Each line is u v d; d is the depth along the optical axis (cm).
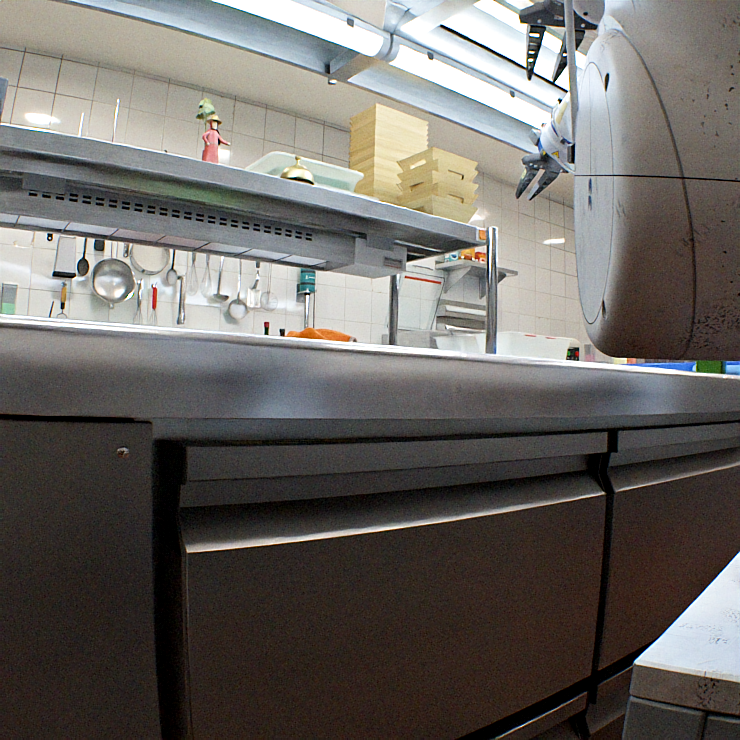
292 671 47.0
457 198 173.1
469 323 454.4
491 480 64.9
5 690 34.8
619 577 75.5
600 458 74.3
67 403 36.9
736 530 100.5
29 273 279.7
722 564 96.9
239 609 44.6
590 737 72.8
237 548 44.8
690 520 88.1
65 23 257.5
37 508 37.5
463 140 408.9
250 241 145.6
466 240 168.6
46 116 283.2
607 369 72.0
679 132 20.8
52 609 37.5
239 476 45.1
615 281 23.8
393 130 186.3
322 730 48.4
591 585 71.6
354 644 50.7
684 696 19.2
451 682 57.4
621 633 76.2
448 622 57.2
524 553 63.9
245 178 128.7
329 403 48.6
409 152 190.0
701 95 20.9
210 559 43.5
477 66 162.2
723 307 22.9
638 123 21.3
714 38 20.5
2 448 36.3
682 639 22.2
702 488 90.7
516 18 137.0
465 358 57.7
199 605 42.7
